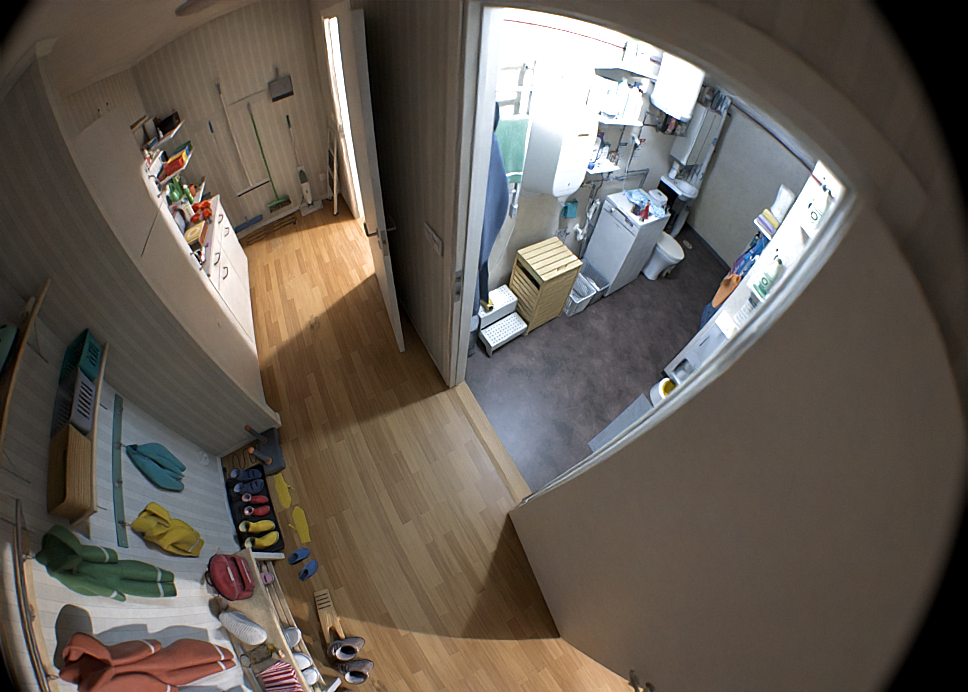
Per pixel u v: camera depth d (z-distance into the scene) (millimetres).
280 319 2505
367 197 1614
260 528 1580
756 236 2324
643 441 552
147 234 880
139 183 807
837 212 145
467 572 1619
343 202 3411
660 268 2768
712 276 3123
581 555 939
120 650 279
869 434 102
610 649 805
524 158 1483
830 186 520
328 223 3195
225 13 1222
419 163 1193
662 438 495
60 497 366
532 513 1358
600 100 1375
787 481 230
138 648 351
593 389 2260
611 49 1179
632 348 2467
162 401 1204
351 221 3205
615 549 717
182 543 977
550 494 1097
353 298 2634
